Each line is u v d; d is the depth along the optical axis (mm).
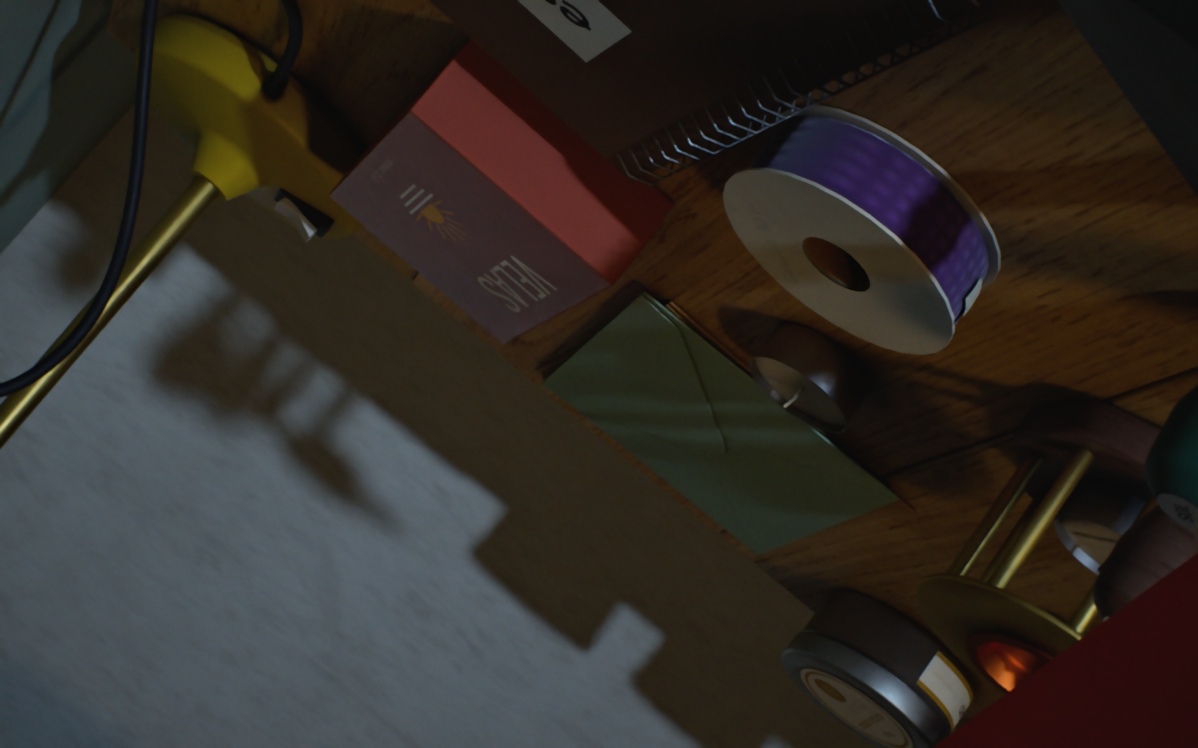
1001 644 665
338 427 1294
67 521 1246
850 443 799
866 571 900
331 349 1301
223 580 1263
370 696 1273
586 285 728
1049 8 509
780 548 944
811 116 618
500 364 1325
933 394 720
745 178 617
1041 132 554
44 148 1138
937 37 514
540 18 637
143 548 1254
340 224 887
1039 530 639
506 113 711
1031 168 570
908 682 902
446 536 1299
